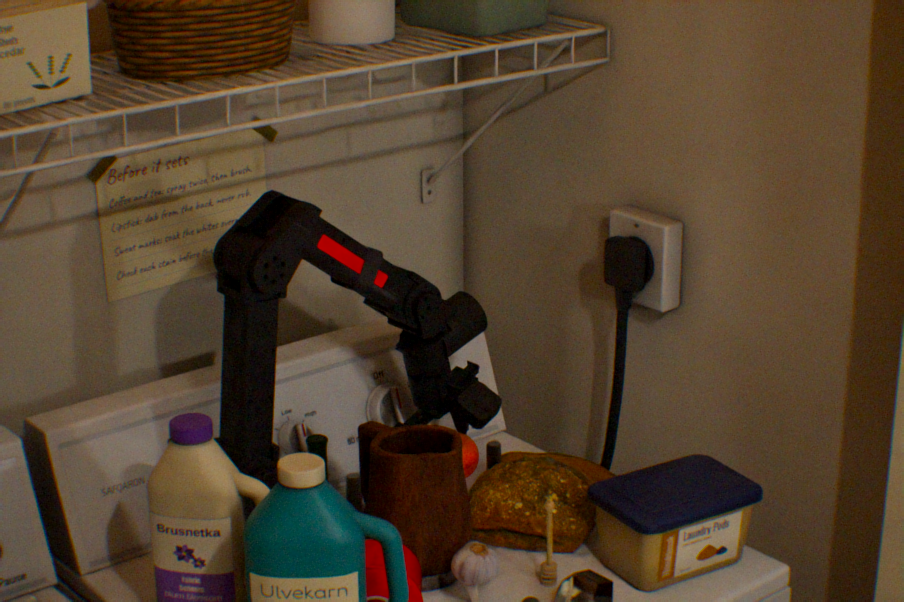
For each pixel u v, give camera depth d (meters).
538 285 2.448
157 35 1.883
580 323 2.394
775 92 2.016
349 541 1.675
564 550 2.043
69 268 2.137
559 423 2.480
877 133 1.908
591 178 2.309
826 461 2.081
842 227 1.981
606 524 1.986
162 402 2.079
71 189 2.109
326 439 2.087
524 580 1.990
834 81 1.940
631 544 1.947
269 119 1.898
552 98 2.335
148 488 1.836
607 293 2.335
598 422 2.411
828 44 1.935
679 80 2.137
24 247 2.087
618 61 2.216
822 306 2.033
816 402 2.074
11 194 2.055
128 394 2.090
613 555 1.990
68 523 1.992
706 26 2.079
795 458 2.123
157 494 1.827
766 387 2.136
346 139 2.370
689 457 2.069
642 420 2.336
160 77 1.906
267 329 1.941
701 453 2.257
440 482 1.919
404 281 2.063
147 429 2.066
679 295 2.220
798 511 2.138
